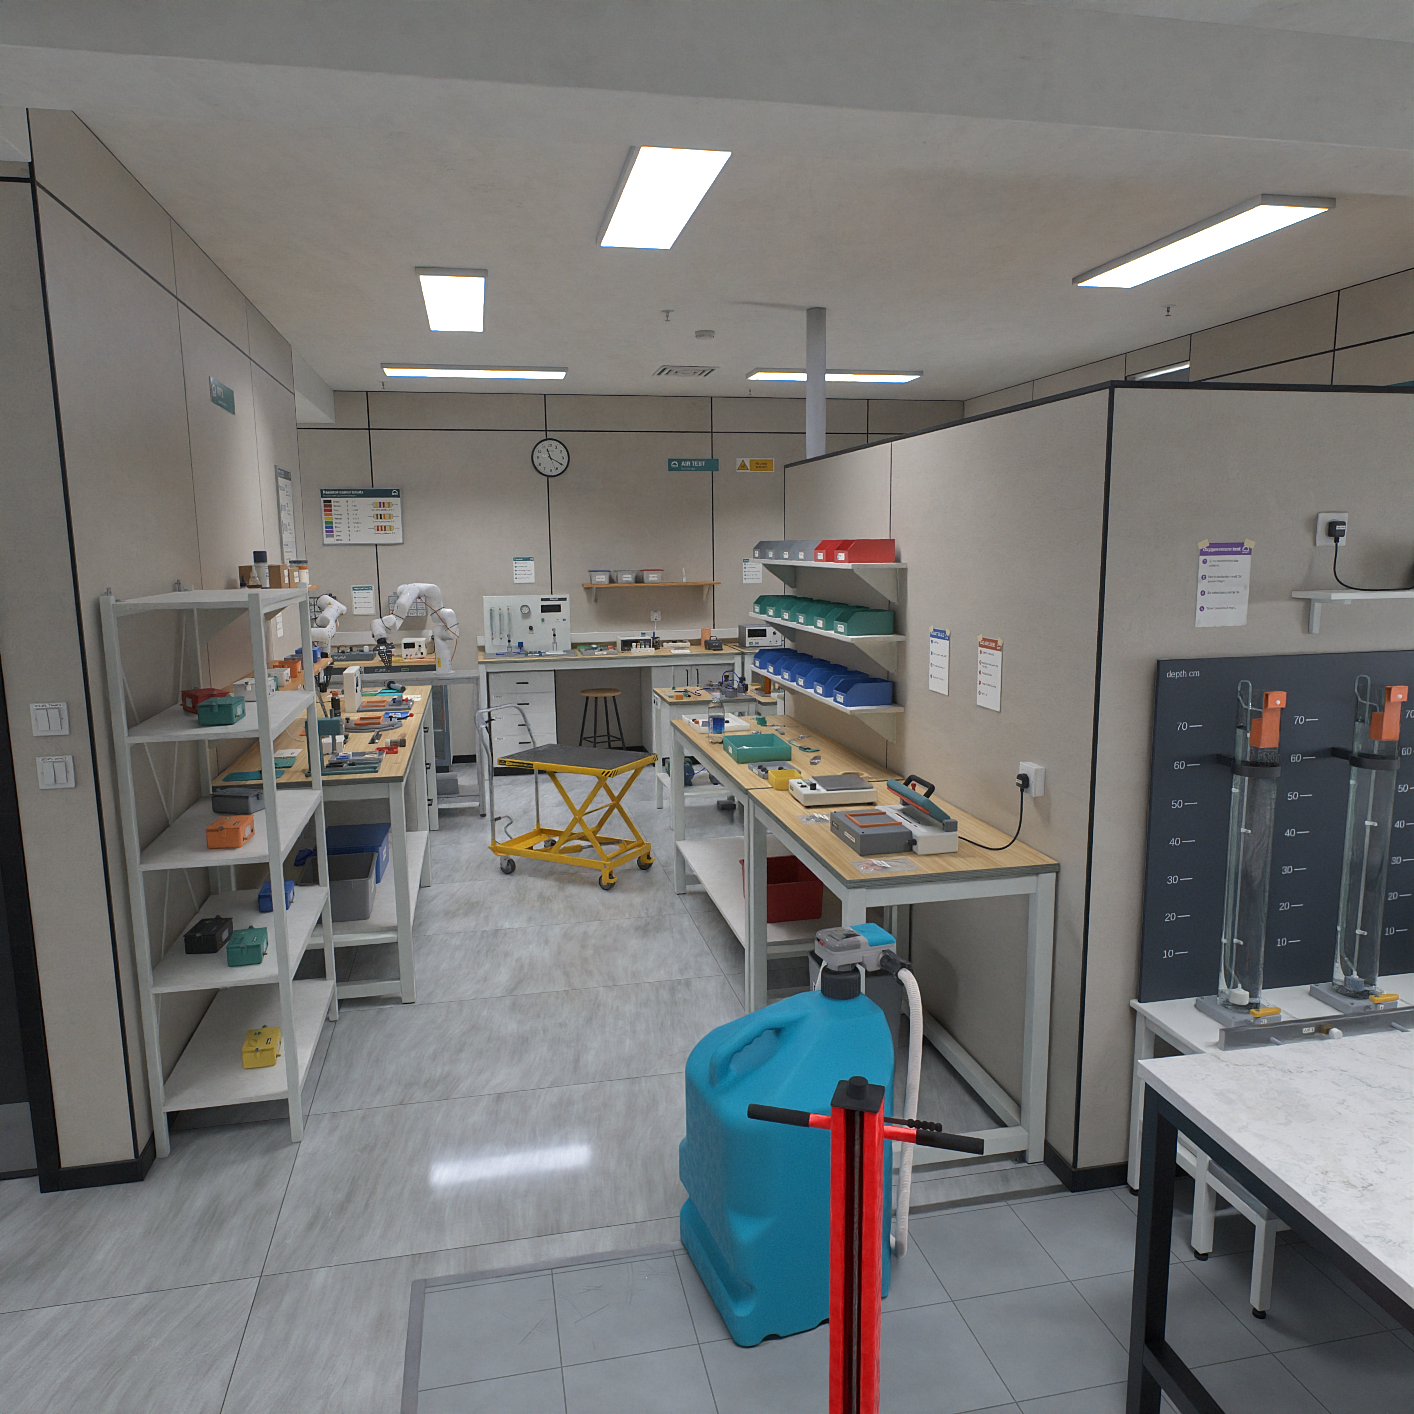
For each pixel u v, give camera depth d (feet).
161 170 10.787
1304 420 8.703
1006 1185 9.491
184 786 11.741
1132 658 8.712
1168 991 9.114
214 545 13.581
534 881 18.205
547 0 6.990
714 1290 7.995
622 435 27.738
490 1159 9.991
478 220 12.581
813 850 9.851
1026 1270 8.386
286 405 19.379
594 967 14.482
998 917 10.564
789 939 12.936
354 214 12.295
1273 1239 7.731
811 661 15.481
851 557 12.447
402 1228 8.997
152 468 11.104
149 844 10.443
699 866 15.890
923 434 11.799
